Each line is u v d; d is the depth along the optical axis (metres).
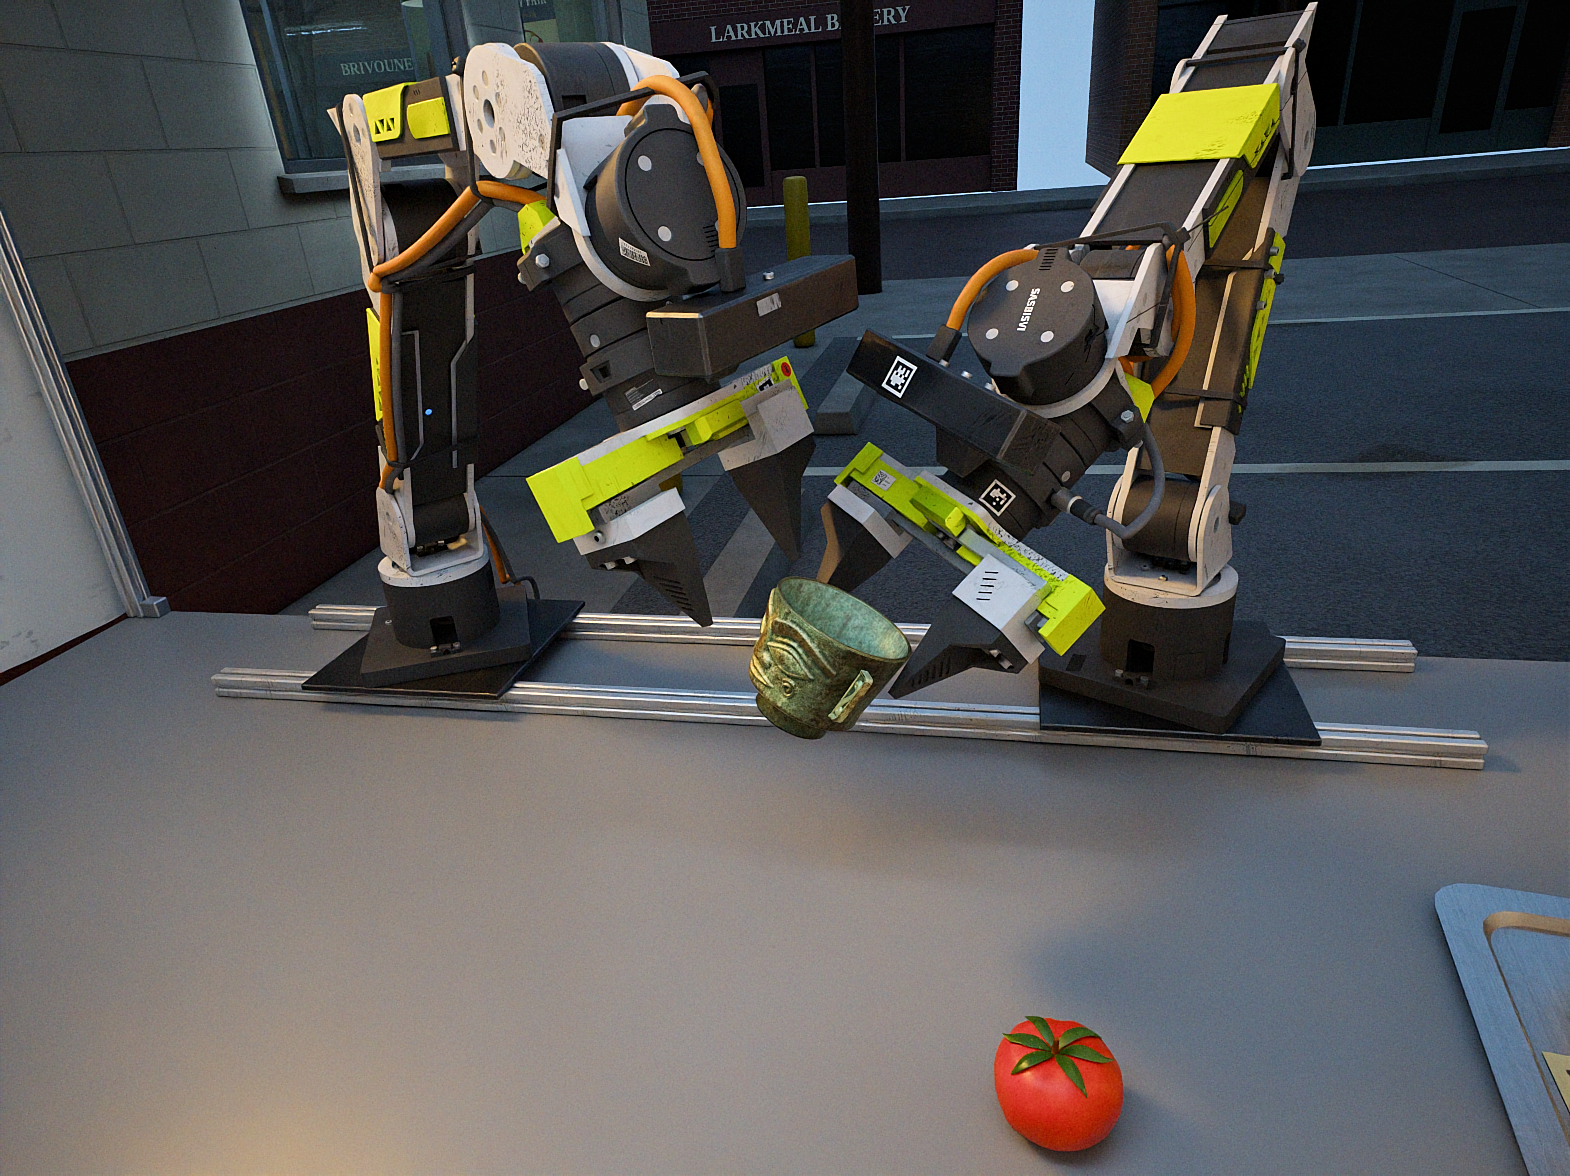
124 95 2.435
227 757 0.830
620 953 0.596
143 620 1.103
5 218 0.957
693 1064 0.521
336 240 3.180
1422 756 0.706
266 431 2.895
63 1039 0.571
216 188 2.708
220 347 2.726
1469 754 0.701
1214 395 0.690
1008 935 0.588
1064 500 0.525
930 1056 0.516
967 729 0.775
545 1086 0.516
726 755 0.779
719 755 0.780
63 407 1.015
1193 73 0.658
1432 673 0.819
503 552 1.017
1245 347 0.684
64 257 2.287
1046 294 0.485
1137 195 0.595
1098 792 0.705
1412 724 0.756
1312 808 0.675
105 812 0.771
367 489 3.350
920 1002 0.547
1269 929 0.579
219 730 0.872
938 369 0.487
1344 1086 0.487
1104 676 0.768
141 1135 0.510
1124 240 0.560
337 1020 0.566
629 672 0.915
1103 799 0.697
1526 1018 0.513
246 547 2.829
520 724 0.844
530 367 4.469
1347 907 0.591
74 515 1.063
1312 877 0.615
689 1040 0.535
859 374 0.528
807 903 0.623
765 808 0.714
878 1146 0.473
